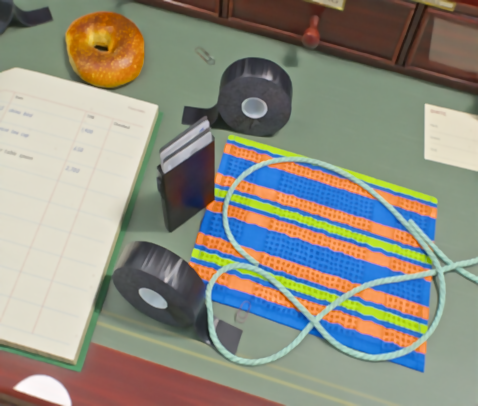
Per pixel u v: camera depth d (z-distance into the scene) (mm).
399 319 565
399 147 673
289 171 641
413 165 661
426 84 725
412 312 570
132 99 657
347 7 679
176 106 678
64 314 529
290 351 544
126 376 522
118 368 525
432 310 575
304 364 539
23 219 571
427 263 598
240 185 627
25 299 532
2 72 676
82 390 513
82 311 532
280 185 631
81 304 535
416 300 576
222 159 643
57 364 519
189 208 588
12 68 687
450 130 690
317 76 718
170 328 546
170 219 576
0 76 673
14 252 553
